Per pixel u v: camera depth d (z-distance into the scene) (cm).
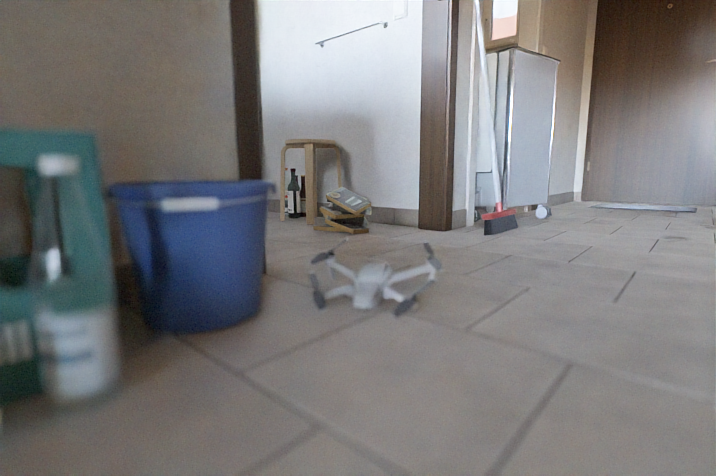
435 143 177.9
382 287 85.1
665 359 57.8
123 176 80.1
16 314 46.8
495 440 40.6
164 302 66.0
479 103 197.3
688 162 298.3
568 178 338.3
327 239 162.2
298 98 244.1
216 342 64.4
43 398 48.7
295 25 237.8
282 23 245.3
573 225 199.3
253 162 100.9
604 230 182.2
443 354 59.8
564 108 308.3
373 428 42.6
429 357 58.8
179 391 50.1
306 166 202.9
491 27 399.3
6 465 37.5
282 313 77.5
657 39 301.5
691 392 49.2
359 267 114.4
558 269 110.8
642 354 59.4
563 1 279.8
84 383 43.8
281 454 38.8
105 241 52.9
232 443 40.4
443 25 168.4
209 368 55.9
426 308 79.9
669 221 212.7
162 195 60.8
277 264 118.7
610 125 328.3
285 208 240.1
